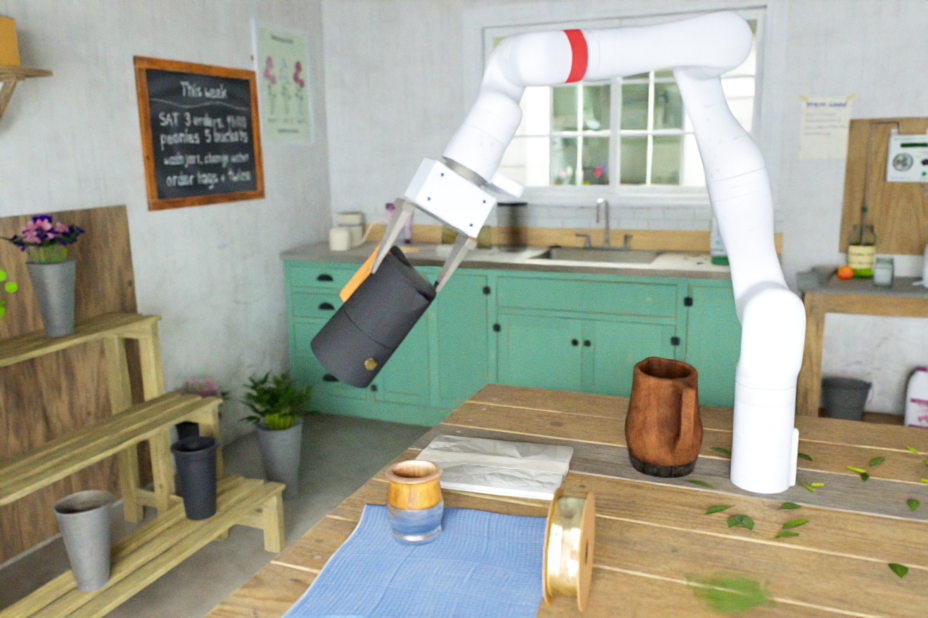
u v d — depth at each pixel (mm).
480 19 4100
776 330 1181
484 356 3819
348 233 4185
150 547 2400
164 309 3437
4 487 2141
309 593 977
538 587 981
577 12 3906
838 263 3690
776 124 3663
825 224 3678
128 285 3229
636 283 3467
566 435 1496
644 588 979
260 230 4042
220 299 3781
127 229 3207
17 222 2741
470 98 4205
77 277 2991
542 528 1131
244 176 3882
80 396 3036
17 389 2779
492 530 1130
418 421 4117
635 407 1308
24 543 2842
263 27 3946
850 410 3511
